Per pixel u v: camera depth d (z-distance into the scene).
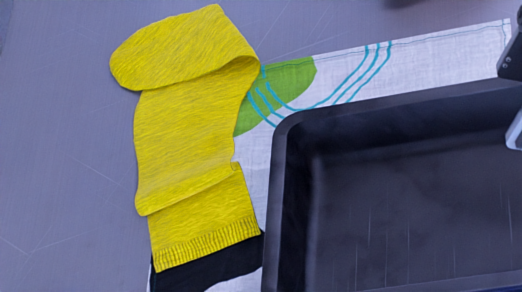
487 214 0.902
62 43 1.146
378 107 0.936
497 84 0.915
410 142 0.952
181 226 0.978
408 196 0.931
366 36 1.039
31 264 1.008
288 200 0.923
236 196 0.975
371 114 0.939
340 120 0.946
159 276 0.962
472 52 0.995
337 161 0.967
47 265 1.003
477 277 0.830
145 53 1.102
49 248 1.012
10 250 1.023
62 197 1.039
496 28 1.001
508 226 0.891
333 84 1.019
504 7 1.012
